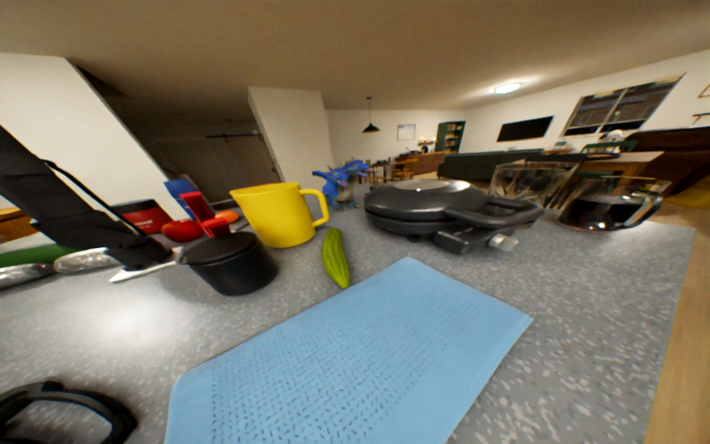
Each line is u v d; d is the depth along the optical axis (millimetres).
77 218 235
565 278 195
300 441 98
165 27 1264
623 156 1701
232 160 4493
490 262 234
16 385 149
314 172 497
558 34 1927
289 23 1355
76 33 1231
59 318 220
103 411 118
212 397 120
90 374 151
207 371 135
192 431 105
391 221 281
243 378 130
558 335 142
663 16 1811
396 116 4791
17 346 187
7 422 126
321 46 1677
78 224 237
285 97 2595
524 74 3069
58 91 1508
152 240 312
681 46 2622
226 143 4230
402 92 3304
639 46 2460
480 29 1689
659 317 146
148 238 312
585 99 3991
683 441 493
